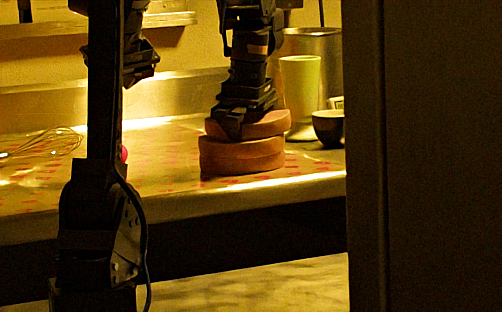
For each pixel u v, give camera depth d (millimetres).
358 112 686
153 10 2761
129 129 2676
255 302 1774
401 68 644
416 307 656
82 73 2710
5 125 2615
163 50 2787
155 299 1808
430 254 641
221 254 2913
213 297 1807
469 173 607
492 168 592
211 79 2813
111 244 1605
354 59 684
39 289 2725
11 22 2593
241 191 2038
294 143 2422
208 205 2014
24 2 2634
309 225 2619
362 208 693
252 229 2942
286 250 2990
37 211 1906
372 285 693
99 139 1648
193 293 1831
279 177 2091
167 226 2843
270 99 2165
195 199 2003
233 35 2108
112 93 1617
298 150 2343
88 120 1653
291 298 1787
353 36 682
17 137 2623
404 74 643
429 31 621
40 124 2649
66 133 2659
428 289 646
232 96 2107
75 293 1600
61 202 1645
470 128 602
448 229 626
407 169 650
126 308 1617
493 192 593
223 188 2029
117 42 1618
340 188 2121
